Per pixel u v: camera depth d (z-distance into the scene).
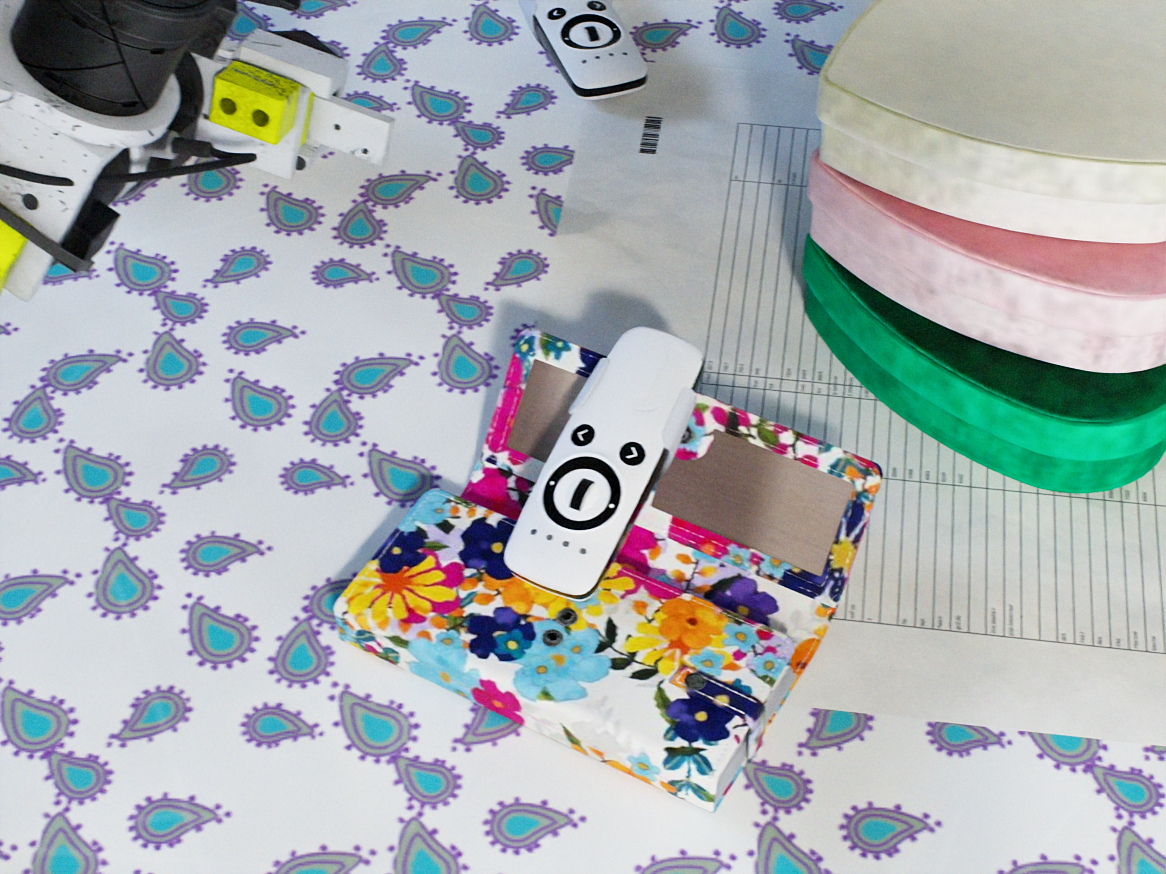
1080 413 1.000
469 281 1.141
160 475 1.041
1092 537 1.013
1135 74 1.016
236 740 0.931
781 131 1.231
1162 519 1.021
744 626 0.941
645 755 0.900
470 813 0.905
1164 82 1.012
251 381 1.087
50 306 1.127
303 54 0.895
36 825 0.900
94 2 0.728
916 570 0.999
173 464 1.047
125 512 1.024
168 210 1.182
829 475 0.965
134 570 0.999
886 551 1.007
